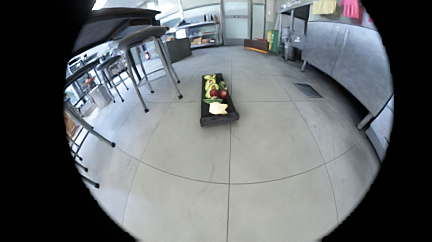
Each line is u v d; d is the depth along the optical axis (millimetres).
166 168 244
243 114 447
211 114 424
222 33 2686
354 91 270
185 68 1072
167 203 148
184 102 537
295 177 204
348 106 410
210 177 237
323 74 946
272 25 2340
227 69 925
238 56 1394
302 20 1090
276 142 320
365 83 176
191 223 113
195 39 2520
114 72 2018
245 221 125
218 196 190
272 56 1475
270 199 168
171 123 411
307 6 508
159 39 443
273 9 1944
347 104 430
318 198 117
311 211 93
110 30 256
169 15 2068
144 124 398
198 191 199
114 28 279
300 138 315
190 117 442
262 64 1055
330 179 146
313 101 492
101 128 315
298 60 1433
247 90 607
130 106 530
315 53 612
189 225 106
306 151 265
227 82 702
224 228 109
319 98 514
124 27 347
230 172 251
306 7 542
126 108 512
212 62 1170
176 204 153
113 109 506
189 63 1250
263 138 341
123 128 358
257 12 3422
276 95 555
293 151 279
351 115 336
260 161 272
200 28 4743
